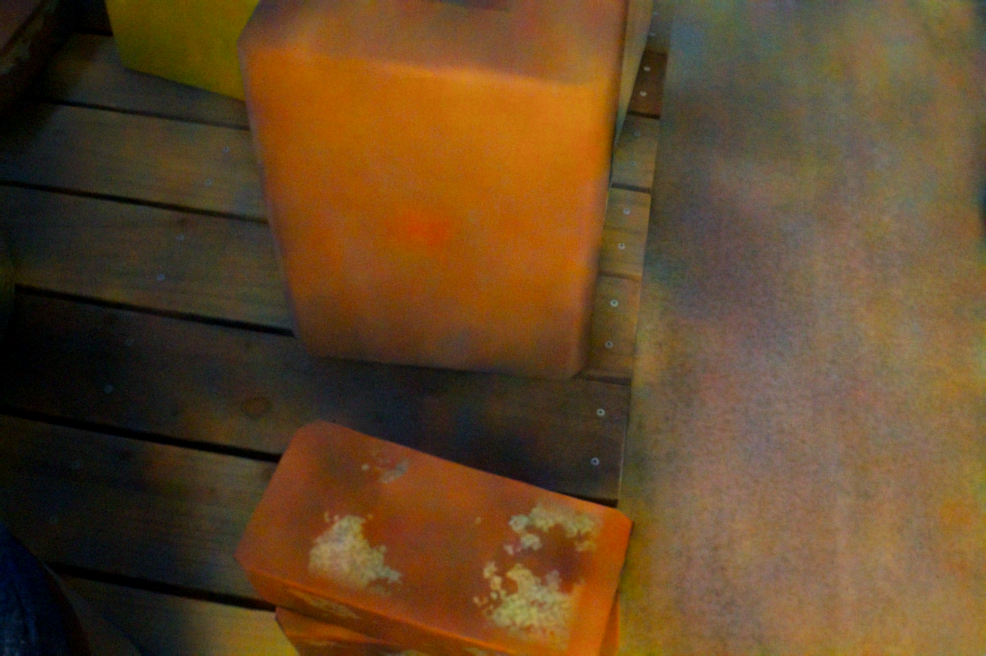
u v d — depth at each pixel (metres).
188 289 0.598
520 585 0.435
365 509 0.435
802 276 0.929
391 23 0.429
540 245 0.522
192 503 0.512
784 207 0.983
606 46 0.460
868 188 1.039
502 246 0.520
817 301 0.914
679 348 0.834
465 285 0.545
